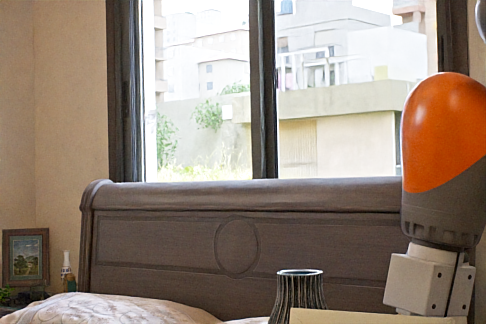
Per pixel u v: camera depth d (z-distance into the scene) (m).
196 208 3.117
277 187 2.896
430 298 0.956
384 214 2.585
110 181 3.623
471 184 0.952
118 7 3.690
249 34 3.195
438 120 0.949
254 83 3.177
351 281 2.647
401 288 0.979
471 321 2.387
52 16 4.018
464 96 0.947
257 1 3.168
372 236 2.607
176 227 3.200
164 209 3.238
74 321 2.790
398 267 0.986
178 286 3.162
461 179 0.950
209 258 3.068
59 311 2.880
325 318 0.961
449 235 0.963
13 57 4.038
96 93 3.791
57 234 3.987
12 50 4.035
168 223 3.232
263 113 3.170
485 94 0.959
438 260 0.975
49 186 4.031
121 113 3.683
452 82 0.957
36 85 4.105
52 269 4.014
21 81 4.068
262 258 2.898
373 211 2.603
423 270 0.961
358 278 2.627
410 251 1.001
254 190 2.958
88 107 3.830
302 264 2.779
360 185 2.669
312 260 2.753
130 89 3.662
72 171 3.909
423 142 0.964
